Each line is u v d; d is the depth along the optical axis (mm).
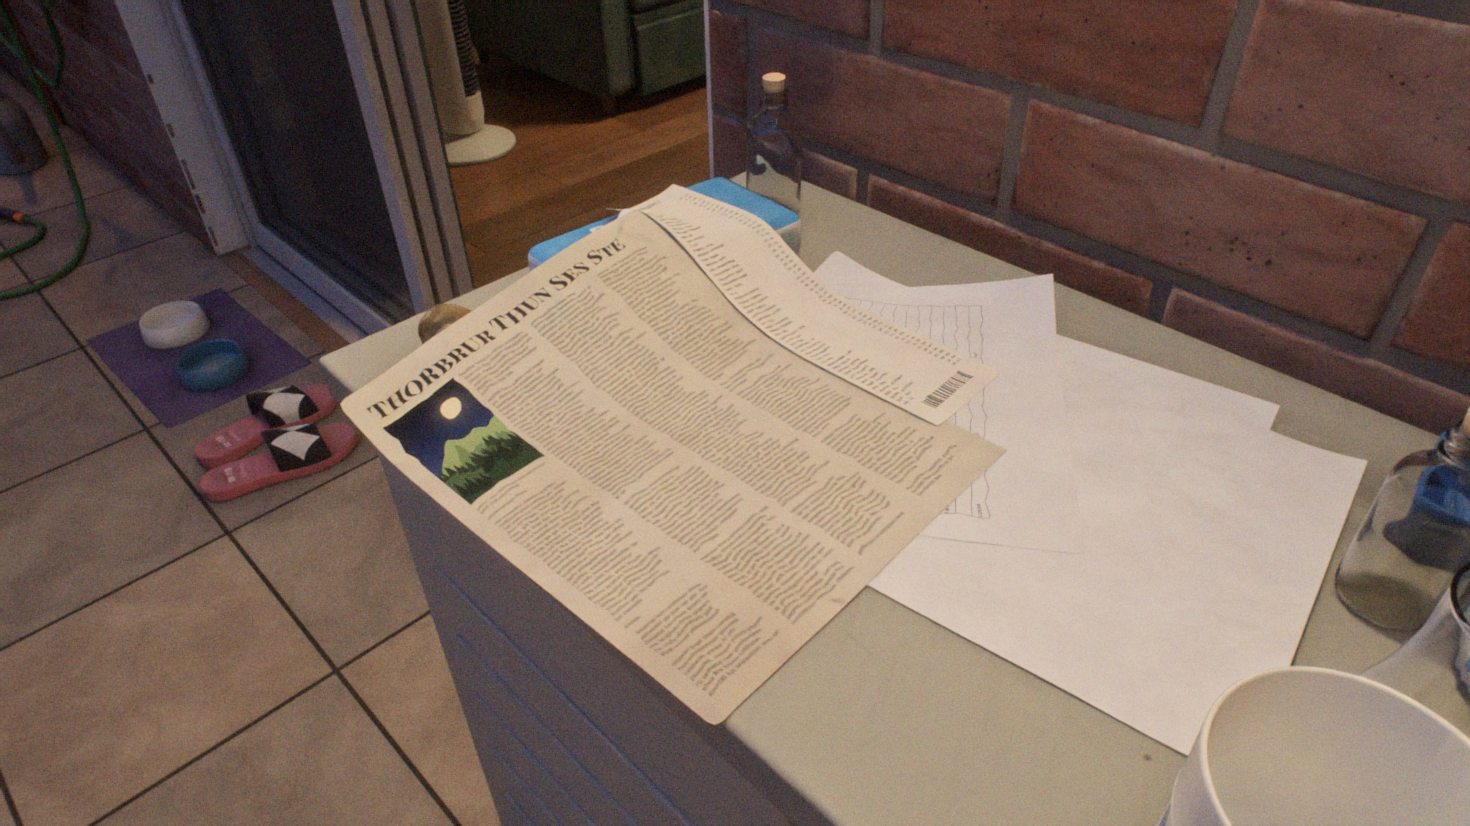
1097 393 525
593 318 548
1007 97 609
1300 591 409
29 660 1426
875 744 361
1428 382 507
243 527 1639
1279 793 308
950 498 460
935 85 644
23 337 2117
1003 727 365
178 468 1764
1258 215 528
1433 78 444
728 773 423
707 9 765
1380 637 395
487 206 2591
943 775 350
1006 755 356
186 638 1453
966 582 420
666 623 406
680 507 460
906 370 542
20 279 2319
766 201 645
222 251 2401
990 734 363
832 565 429
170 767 1283
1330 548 428
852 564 429
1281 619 399
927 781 348
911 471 476
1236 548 434
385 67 1522
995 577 422
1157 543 436
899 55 656
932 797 343
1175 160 548
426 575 665
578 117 3083
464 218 2537
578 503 464
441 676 1392
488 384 523
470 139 2837
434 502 568
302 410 1833
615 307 552
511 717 673
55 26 2568
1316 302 527
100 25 2218
